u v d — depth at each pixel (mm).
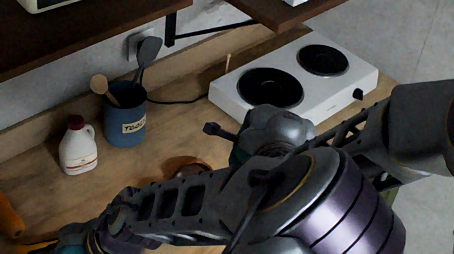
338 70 1923
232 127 1818
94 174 1637
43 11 1313
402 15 1993
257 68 1892
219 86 1829
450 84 549
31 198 1557
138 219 854
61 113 1691
